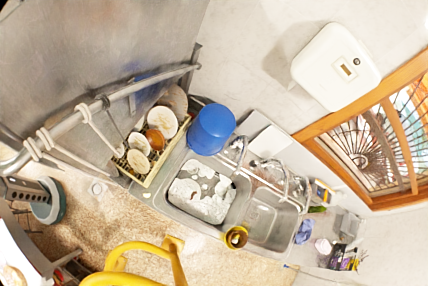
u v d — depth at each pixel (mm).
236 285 1440
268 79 702
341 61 358
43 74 103
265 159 1078
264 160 1080
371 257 911
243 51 631
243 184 1123
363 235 1223
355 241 1281
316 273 1460
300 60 448
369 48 321
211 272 1428
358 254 1111
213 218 1046
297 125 855
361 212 1231
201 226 838
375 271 729
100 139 363
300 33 444
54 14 60
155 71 450
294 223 1084
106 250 1118
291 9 379
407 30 142
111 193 1372
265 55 601
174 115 822
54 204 871
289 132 935
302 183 1207
